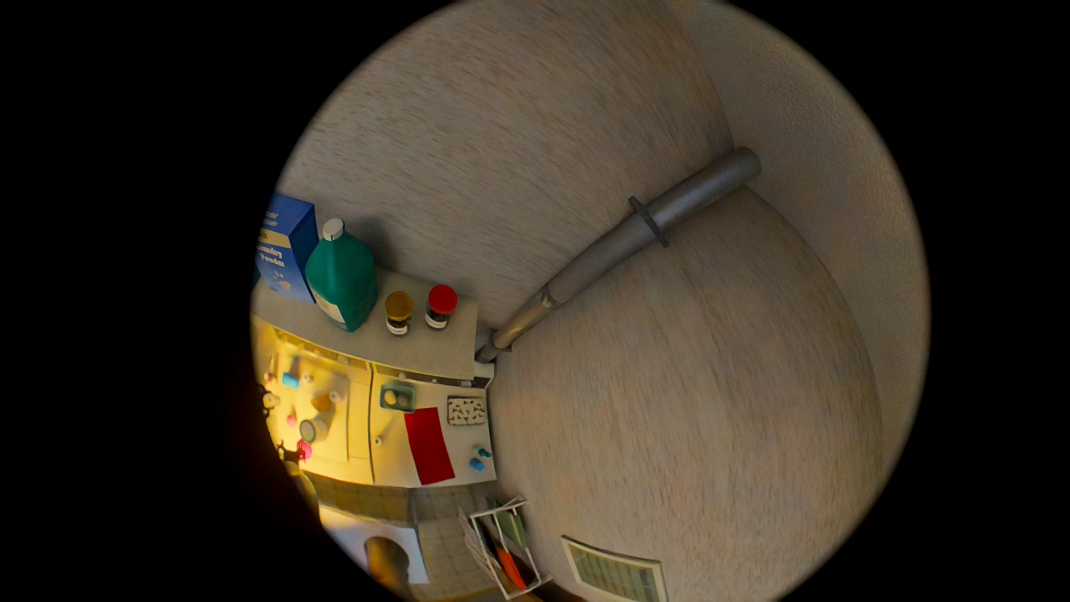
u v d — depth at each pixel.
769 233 0.290
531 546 0.462
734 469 0.228
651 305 0.475
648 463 0.354
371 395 0.459
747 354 0.292
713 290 0.373
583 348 0.593
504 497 0.693
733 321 0.328
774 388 0.234
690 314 0.400
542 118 0.207
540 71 0.125
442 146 0.185
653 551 0.224
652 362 0.433
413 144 0.149
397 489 0.492
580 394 0.552
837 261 0.141
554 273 0.587
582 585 0.224
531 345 0.799
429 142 0.165
